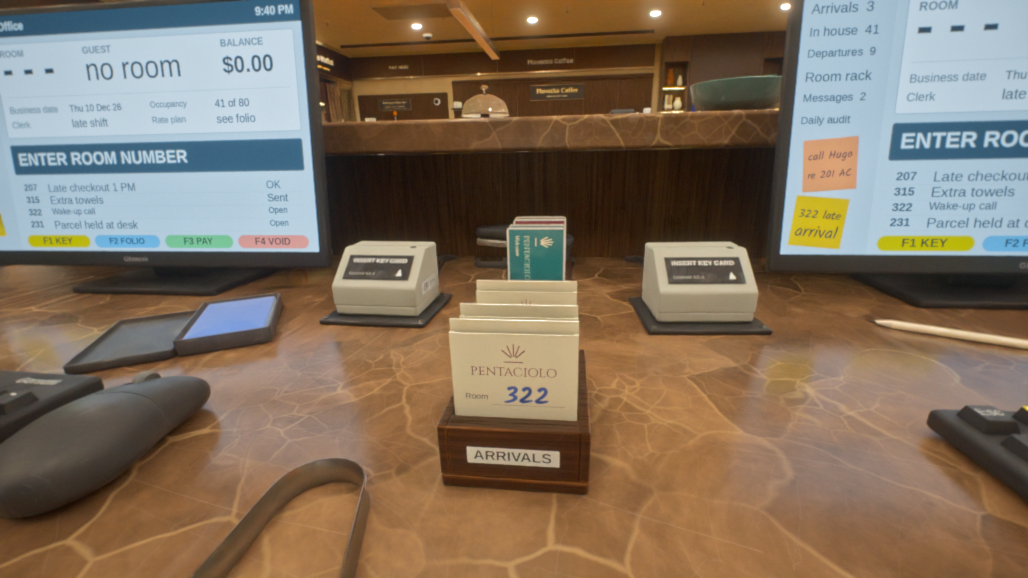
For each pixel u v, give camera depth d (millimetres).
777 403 282
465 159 653
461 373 209
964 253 423
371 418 275
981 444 218
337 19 5659
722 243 433
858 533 187
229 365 349
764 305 455
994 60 394
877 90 408
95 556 183
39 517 204
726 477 220
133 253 524
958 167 411
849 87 410
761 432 254
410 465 233
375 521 198
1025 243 415
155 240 517
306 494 215
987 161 408
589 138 512
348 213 700
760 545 182
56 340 404
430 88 7736
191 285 537
